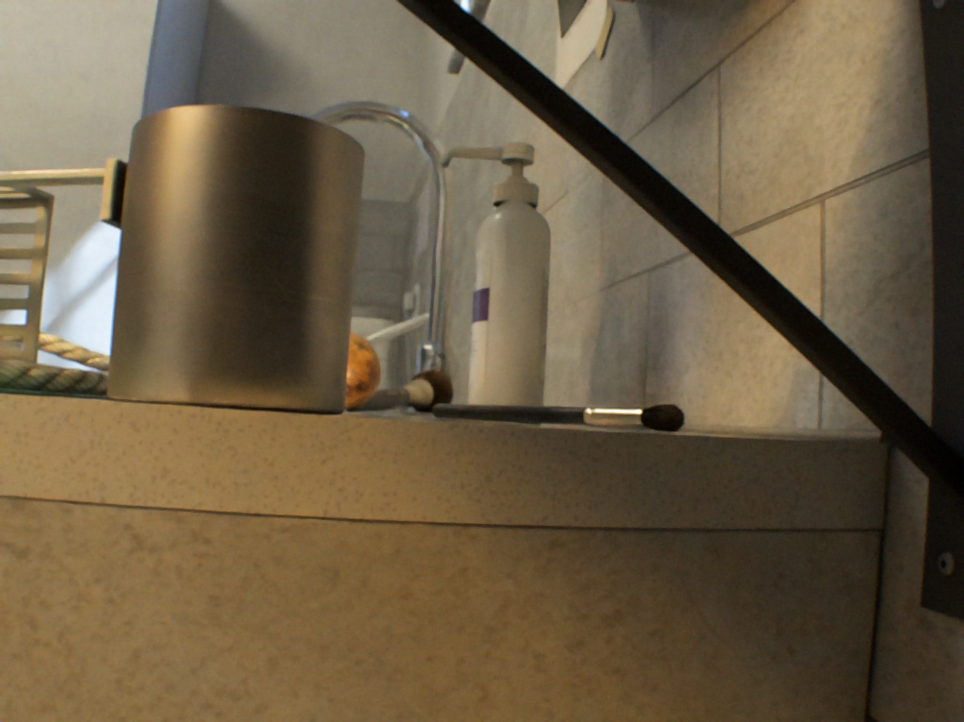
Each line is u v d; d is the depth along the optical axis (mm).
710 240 229
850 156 321
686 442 271
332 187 311
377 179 2438
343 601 250
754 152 403
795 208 363
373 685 250
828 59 337
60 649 235
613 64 631
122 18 1741
